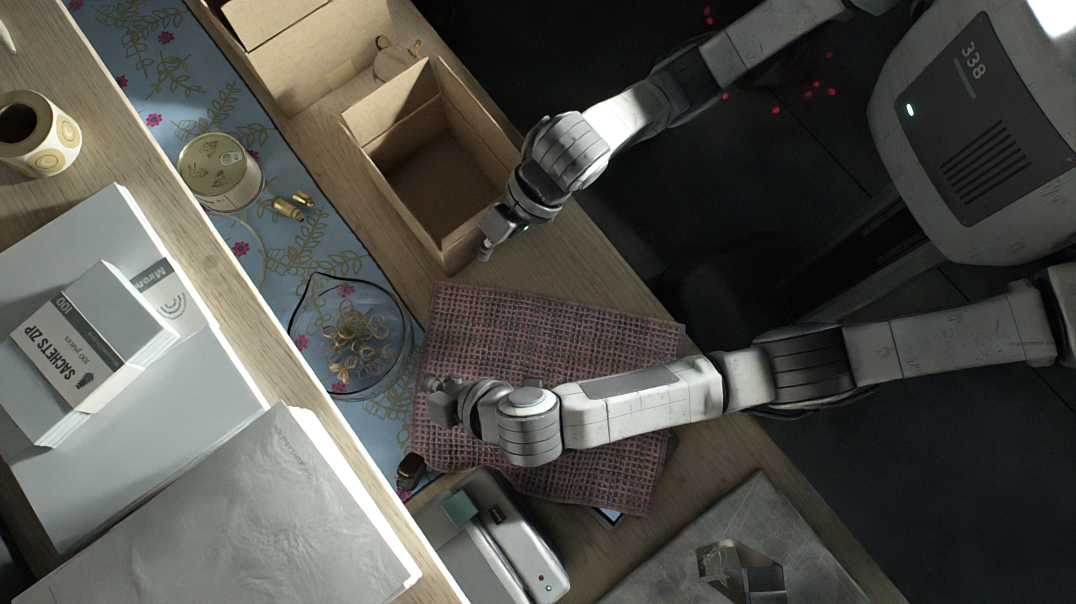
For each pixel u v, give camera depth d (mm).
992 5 629
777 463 966
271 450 461
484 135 940
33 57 603
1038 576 1773
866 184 2050
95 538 502
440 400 759
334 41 1022
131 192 571
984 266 1985
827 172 2059
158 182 574
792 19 812
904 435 1863
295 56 994
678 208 2029
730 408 729
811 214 2025
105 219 548
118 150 581
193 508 450
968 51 667
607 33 2179
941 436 1863
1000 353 652
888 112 811
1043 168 635
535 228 1054
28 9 616
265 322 544
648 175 2055
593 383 730
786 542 886
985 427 1869
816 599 869
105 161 578
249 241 1046
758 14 829
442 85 958
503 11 2198
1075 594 1762
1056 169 624
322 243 1046
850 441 1859
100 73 600
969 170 715
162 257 540
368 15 1025
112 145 582
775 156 2072
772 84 2065
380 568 443
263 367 534
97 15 1147
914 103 760
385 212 1060
